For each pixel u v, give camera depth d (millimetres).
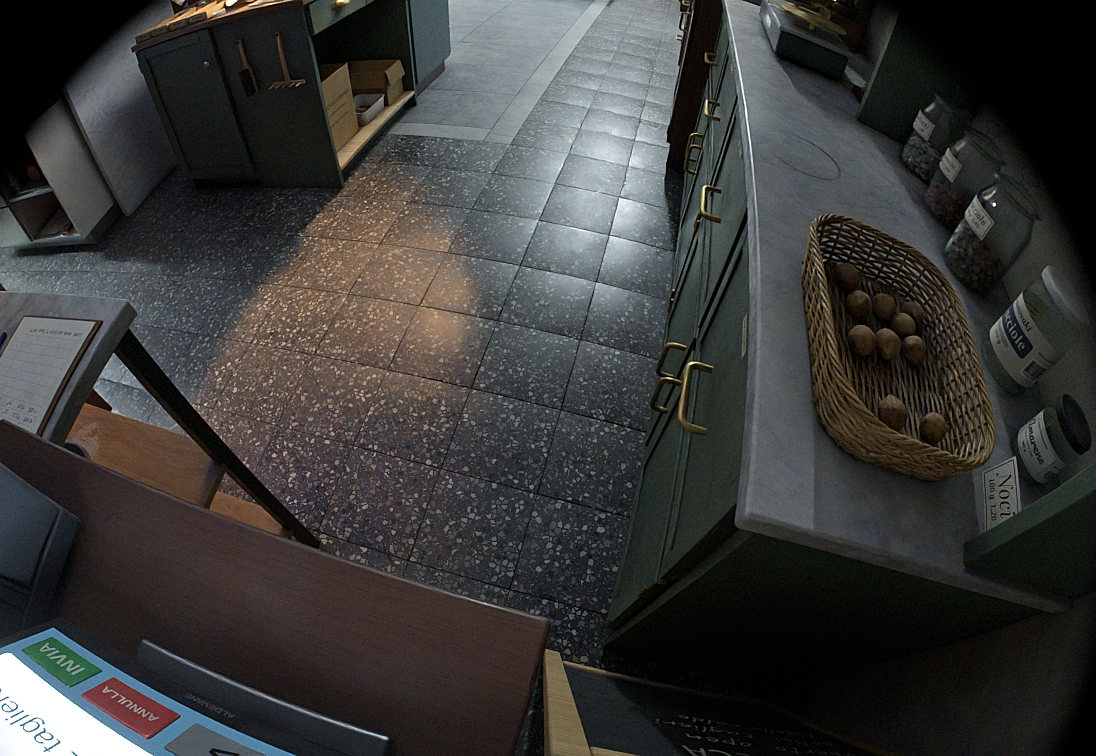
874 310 473
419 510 1353
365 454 1411
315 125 1578
